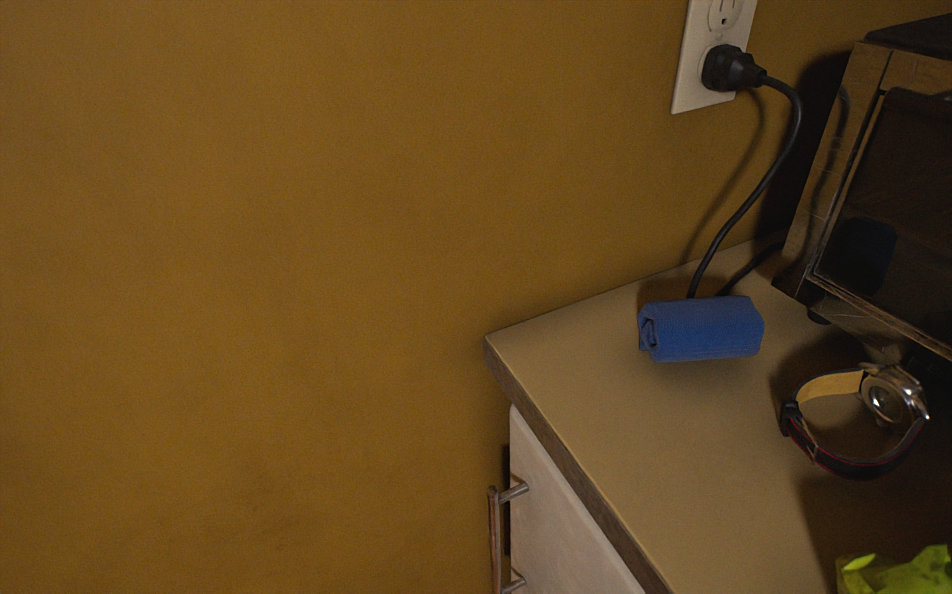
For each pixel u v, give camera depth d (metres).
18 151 0.283
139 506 0.447
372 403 0.498
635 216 0.513
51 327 0.339
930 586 0.256
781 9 0.452
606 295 0.547
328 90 0.334
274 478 0.496
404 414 0.525
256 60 0.309
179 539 0.487
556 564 0.525
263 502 0.507
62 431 0.381
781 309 0.515
